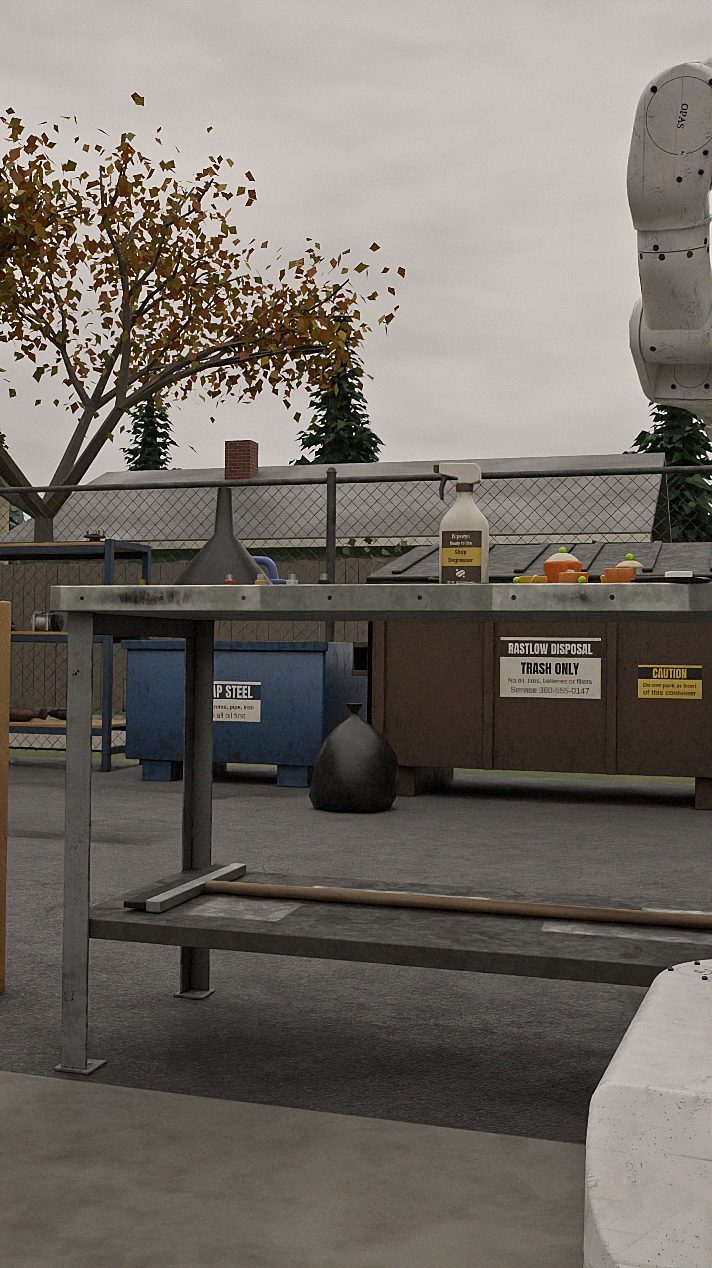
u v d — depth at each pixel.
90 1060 2.227
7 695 2.685
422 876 4.125
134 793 6.397
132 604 2.129
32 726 7.643
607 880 4.091
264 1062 2.246
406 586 1.988
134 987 2.734
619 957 1.952
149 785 6.780
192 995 2.653
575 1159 1.828
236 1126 1.940
